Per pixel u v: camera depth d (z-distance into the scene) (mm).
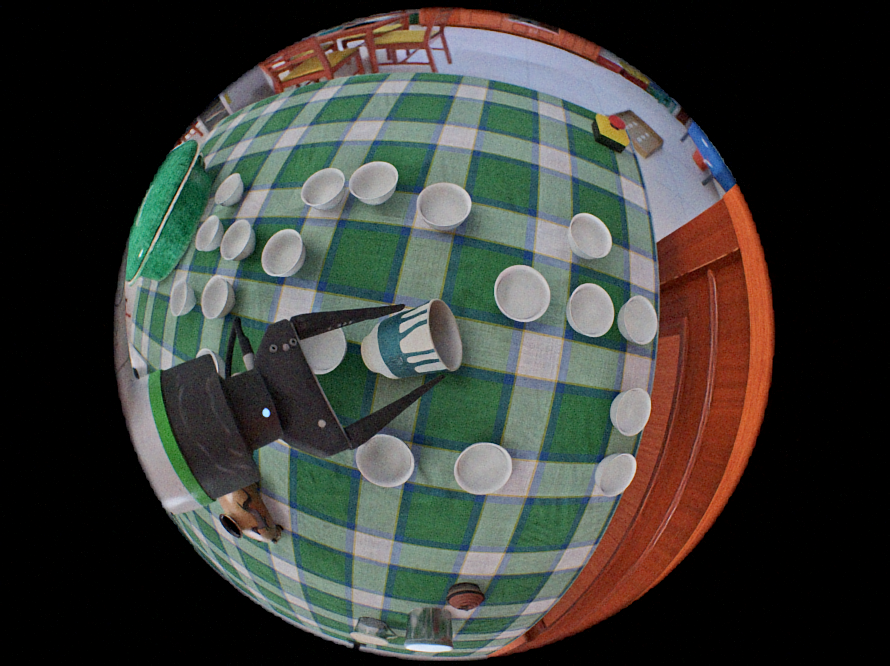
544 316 392
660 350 507
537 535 357
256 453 364
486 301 393
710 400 298
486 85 447
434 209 393
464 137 424
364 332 387
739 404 210
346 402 377
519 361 386
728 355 271
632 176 427
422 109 433
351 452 370
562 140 430
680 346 420
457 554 353
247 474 134
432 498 364
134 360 354
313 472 364
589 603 303
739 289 241
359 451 323
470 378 383
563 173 420
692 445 305
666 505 311
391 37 877
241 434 131
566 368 385
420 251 399
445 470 369
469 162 418
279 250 374
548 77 1368
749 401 164
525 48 1457
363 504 361
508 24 1229
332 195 398
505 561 351
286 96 451
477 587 332
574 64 1454
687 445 330
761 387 131
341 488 363
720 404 268
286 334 209
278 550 341
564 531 357
